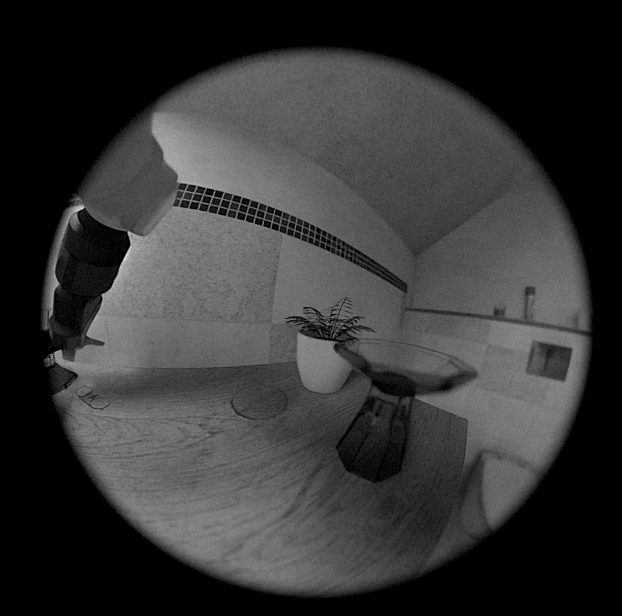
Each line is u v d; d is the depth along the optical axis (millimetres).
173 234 185
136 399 103
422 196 471
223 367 286
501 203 336
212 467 77
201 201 201
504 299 448
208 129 134
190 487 50
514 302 397
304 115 184
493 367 413
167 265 192
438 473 77
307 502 67
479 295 579
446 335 645
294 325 392
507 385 334
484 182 294
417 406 208
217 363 282
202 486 56
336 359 225
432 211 548
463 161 246
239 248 276
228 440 114
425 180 389
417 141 236
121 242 64
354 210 479
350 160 340
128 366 154
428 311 733
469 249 600
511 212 301
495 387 385
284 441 132
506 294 436
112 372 114
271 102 130
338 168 369
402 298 811
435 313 697
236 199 243
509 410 292
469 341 535
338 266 457
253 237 289
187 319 235
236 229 262
